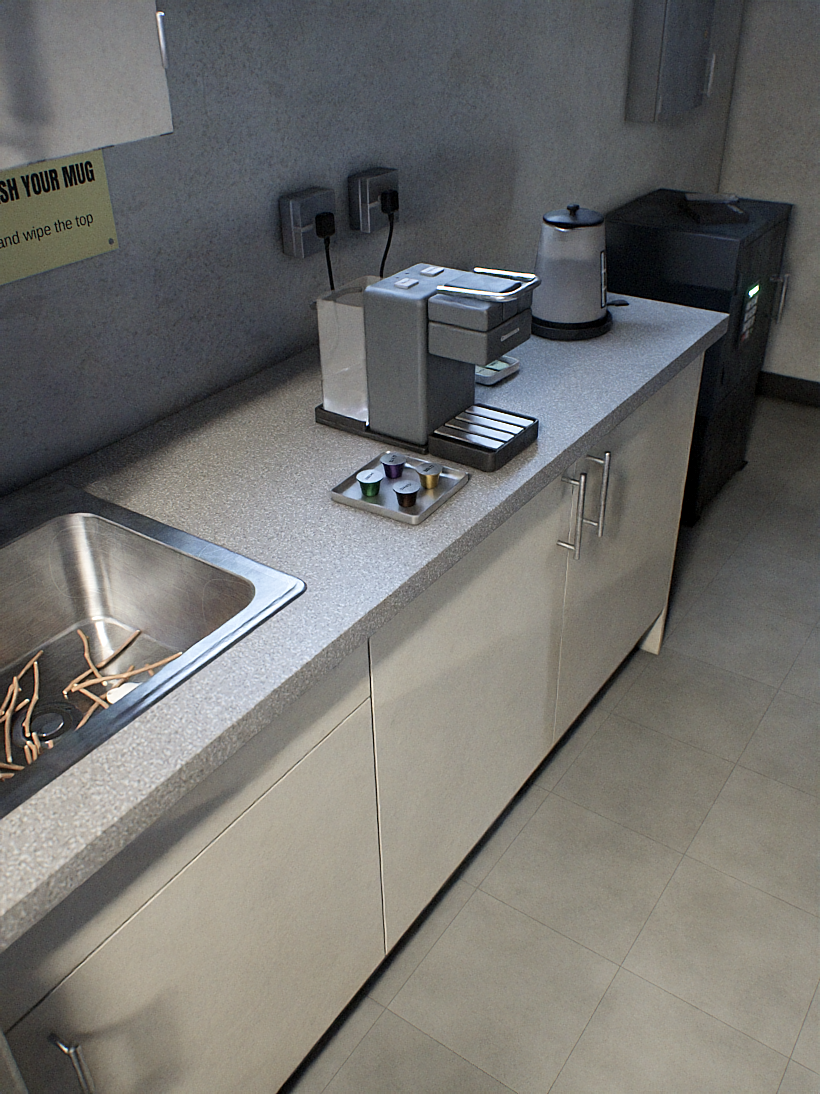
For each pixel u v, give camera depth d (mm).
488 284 1398
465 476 1433
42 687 1337
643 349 1882
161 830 1040
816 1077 1607
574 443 1558
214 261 1670
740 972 1769
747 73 3402
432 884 1718
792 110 3373
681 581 2812
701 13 2791
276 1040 1402
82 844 890
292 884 1307
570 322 1919
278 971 1346
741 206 2910
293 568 1265
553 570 1754
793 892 1911
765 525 3061
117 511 1392
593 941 1828
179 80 1501
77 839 895
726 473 3251
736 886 1925
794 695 2393
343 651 1162
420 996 1741
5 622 1353
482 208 2323
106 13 951
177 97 1507
